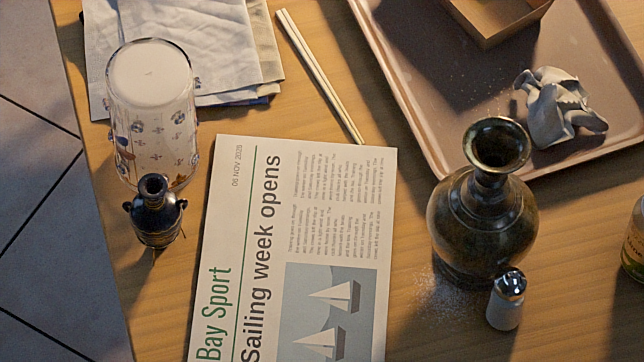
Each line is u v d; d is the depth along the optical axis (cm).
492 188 182.6
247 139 204.6
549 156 203.9
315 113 207.4
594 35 213.4
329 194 200.6
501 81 209.6
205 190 201.6
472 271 188.3
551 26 214.1
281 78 208.5
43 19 305.5
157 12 213.7
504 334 191.9
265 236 197.6
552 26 214.1
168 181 197.9
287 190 200.9
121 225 199.1
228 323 191.7
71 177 288.1
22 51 301.7
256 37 212.2
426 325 192.4
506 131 181.0
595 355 190.6
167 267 196.2
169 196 192.1
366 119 207.0
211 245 196.9
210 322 191.7
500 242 185.7
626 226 199.3
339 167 202.6
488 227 185.3
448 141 205.0
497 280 186.3
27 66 300.1
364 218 198.9
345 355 189.7
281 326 191.5
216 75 208.7
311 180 201.6
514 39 213.0
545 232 198.8
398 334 191.8
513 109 207.5
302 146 204.1
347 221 198.7
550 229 199.1
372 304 193.0
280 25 214.4
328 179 201.7
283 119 207.0
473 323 192.6
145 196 187.4
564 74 208.0
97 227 283.0
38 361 270.1
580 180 202.6
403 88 208.8
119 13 214.0
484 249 185.8
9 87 297.7
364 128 206.3
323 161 203.0
